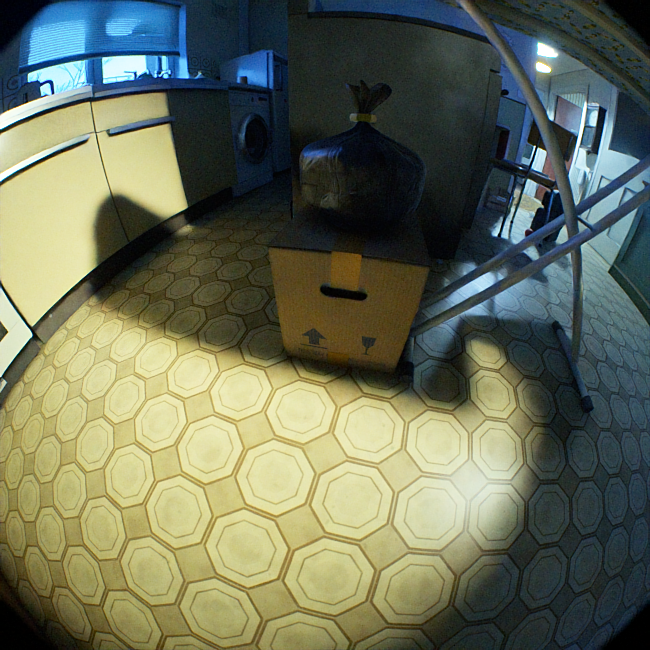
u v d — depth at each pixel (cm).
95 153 54.5
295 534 31.7
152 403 48.0
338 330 49.2
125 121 59.8
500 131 119.6
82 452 35.3
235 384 53.5
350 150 31.7
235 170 148.2
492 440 42.4
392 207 36.0
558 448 37.8
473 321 69.5
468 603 19.1
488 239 120.2
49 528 18.1
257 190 181.9
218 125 114.8
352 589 24.4
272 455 42.2
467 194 71.6
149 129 73.7
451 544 28.5
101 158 58.8
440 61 41.0
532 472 35.4
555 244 134.7
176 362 57.2
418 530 31.4
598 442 35.4
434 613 19.1
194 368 56.1
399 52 41.5
